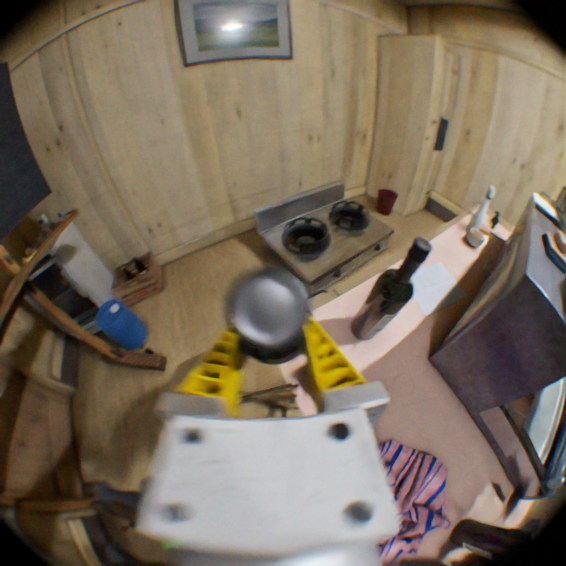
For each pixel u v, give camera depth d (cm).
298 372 42.1
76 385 95.6
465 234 70.5
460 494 14.3
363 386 7.0
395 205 207.4
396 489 21.0
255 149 148.0
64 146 67.8
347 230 155.0
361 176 221.9
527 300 14.2
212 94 101.2
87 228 116.0
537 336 12.4
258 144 145.8
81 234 115.2
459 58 63.3
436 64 71.1
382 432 30.6
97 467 58.5
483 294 31.9
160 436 82.3
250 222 196.6
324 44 92.6
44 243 48.7
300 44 89.3
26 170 35.6
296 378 41.2
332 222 162.2
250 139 139.8
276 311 6.9
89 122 69.6
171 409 6.4
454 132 129.6
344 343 45.6
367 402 6.2
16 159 27.6
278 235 156.2
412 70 93.2
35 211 76.9
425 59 74.6
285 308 7.0
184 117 104.9
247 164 154.8
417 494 18.6
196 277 164.0
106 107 70.1
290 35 79.7
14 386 40.9
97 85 55.0
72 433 69.5
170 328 132.3
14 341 52.2
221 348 11.4
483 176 124.8
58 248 79.9
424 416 30.6
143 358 105.6
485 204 58.0
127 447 73.9
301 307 6.9
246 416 36.3
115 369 109.5
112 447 71.6
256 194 179.6
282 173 175.9
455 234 70.6
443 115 116.6
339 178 209.8
